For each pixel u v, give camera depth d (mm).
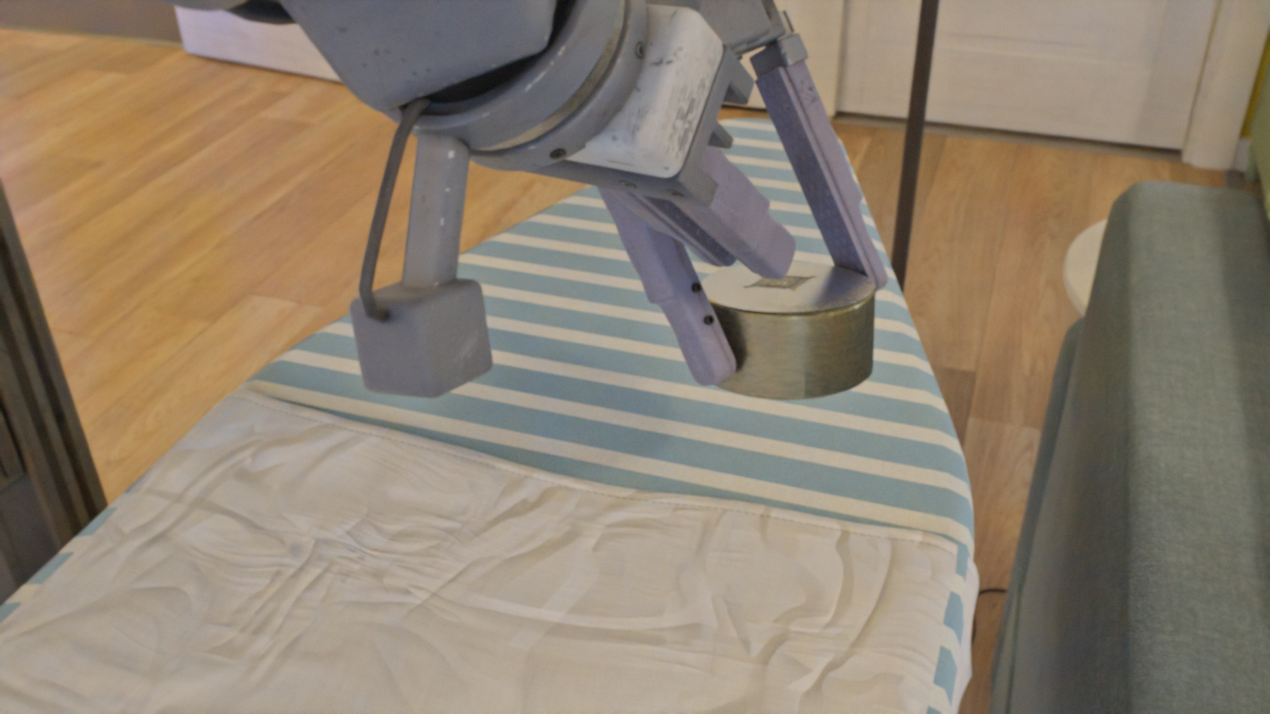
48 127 3224
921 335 2301
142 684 427
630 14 288
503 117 272
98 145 3117
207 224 2729
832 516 500
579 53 269
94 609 458
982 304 2395
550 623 450
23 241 2669
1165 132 2978
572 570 473
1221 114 2847
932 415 559
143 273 2540
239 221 2739
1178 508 657
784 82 478
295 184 2902
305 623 451
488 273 677
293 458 535
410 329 272
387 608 457
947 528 493
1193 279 867
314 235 2677
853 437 546
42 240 2672
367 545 487
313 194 2855
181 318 2384
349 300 2435
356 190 2870
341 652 439
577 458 535
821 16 3061
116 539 490
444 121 275
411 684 426
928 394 574
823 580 467
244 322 2370
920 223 2693
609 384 583
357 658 436
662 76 292
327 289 2474
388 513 503
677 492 515
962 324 2333
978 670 1601
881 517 500
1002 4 2947
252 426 554
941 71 3079
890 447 539
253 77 3525
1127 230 952
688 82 296
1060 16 2918
